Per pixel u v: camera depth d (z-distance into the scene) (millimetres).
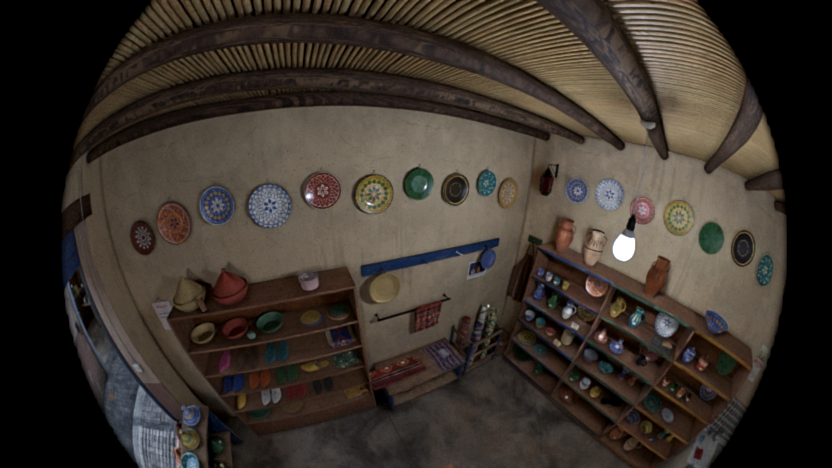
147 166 723
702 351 868
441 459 1629
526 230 2737
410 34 446
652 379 1156
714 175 774
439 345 2650
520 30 417
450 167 1935
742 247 578
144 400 995
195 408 990
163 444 692
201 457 660
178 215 959
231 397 1355
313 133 1306
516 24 394
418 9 376
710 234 880
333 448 1626
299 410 1734
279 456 1374
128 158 592
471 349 2478
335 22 354
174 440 866
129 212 702
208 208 1076
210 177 1036
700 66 157
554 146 2160
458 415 2127
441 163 1877
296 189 1384
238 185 1162
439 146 1808
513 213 2588
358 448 1677
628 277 1619
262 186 1226
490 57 584
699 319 912
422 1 343
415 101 1356
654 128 613
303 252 1558
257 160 1178
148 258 876
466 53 538
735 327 575
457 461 1603
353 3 341
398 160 1683
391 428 1946
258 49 447
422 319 2279
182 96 440
